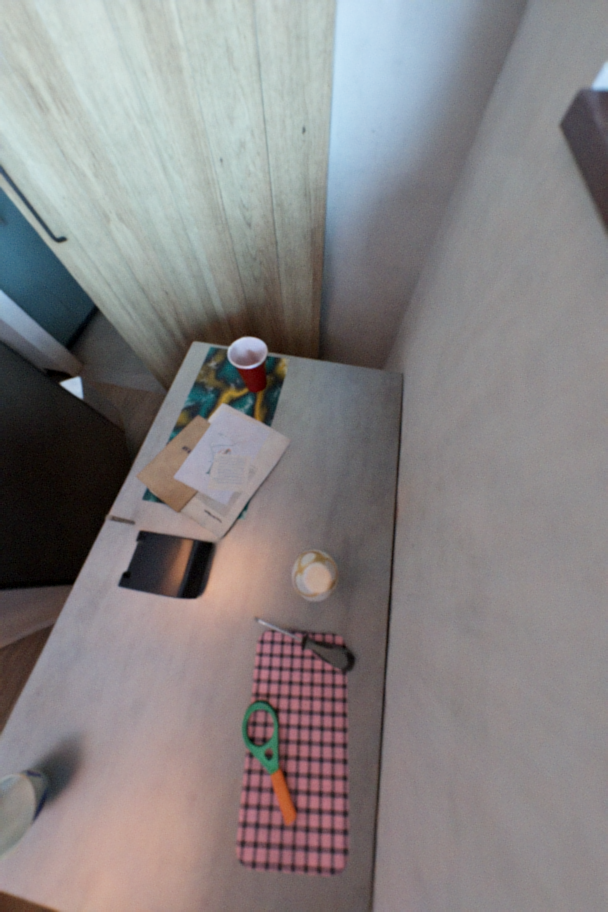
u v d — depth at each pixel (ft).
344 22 1.438
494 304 1.096
